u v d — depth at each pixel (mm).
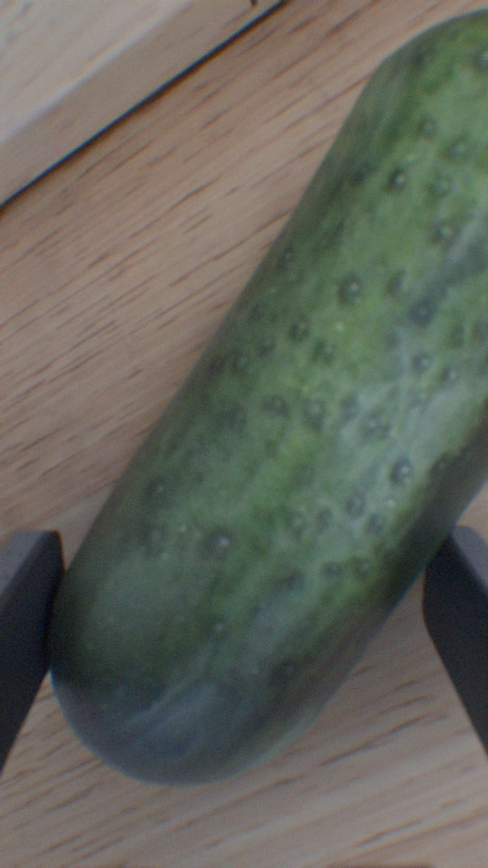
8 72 138
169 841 136
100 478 148
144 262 149
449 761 120
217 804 133
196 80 149
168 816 136
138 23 129
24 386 157
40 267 158
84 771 143
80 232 155
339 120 137
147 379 146
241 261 142
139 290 149
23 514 154
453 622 100
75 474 150
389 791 123
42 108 136
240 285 141
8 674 87
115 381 149
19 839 147
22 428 156
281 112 141
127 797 140
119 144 154
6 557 99
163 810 137
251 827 131
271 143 142
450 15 132
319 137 138
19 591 91
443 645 105
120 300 150
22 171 150
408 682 124
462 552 99
